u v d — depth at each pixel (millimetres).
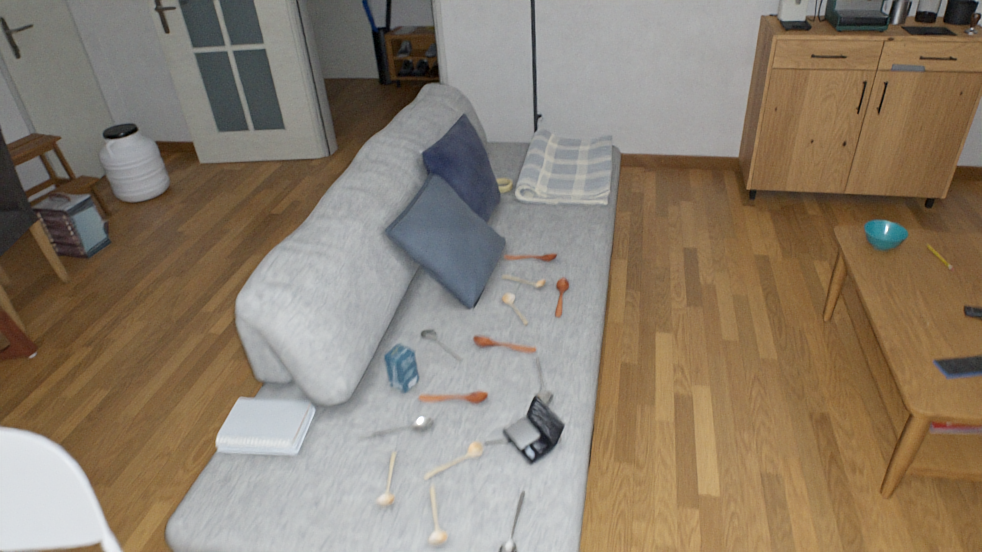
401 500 1523
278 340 1639
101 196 3754
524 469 1579
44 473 1305
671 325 2668
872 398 2262
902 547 1786
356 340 1779
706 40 3462
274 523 1489
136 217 3782
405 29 5336
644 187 3714
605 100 3766
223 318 2890
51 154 3904
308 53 3991
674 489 2001
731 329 2624
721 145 3774
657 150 3873
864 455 2060
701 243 3180
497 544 1412
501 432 1683
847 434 2136
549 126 3929
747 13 3343
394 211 2154
